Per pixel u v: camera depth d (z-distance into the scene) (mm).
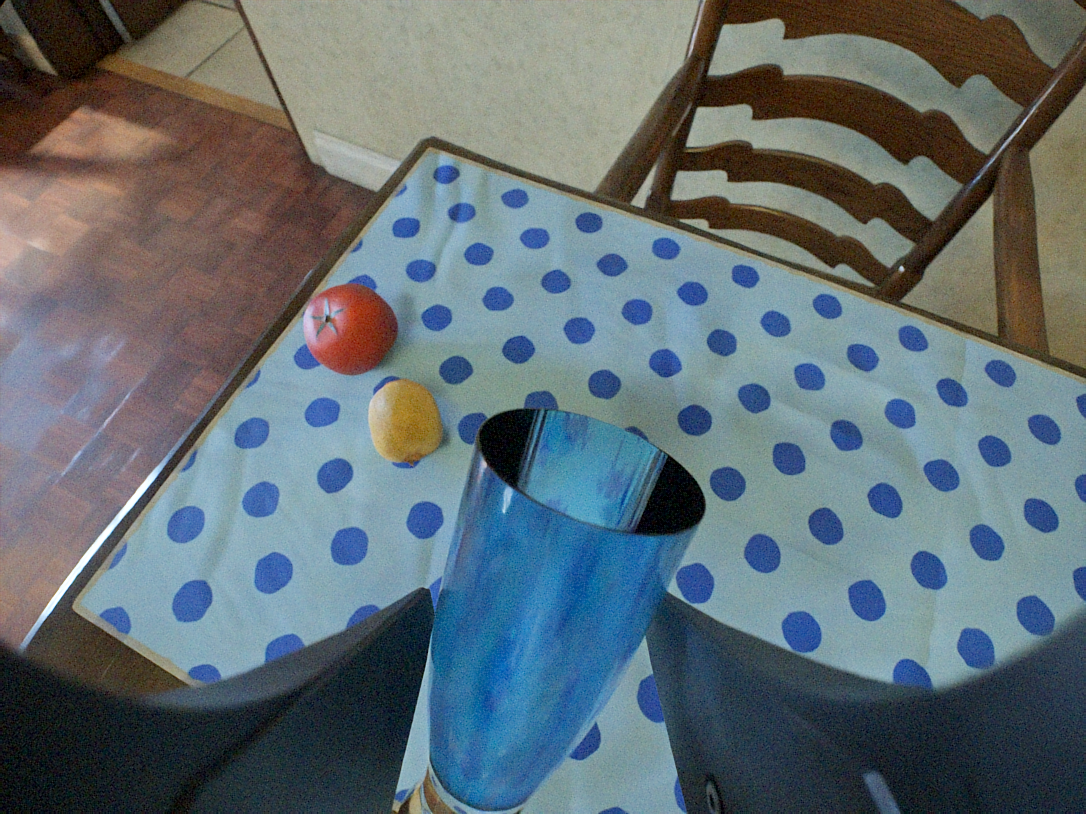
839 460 381
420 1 962
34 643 316
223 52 1744
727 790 83
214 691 63
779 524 361
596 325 423
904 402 403
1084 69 523
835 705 55
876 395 405
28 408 1191
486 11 924
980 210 834
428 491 363
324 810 73
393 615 106
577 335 419
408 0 971
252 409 384
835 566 350
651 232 466
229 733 52
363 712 87
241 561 340
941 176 819
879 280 824
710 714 89
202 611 326
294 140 1575
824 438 388
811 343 423
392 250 449
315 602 331
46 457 1144
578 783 295
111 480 1127
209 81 1679
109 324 1290
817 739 57
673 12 795
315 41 1151
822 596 342
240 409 384
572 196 481
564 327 422
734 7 611
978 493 374
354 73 1180
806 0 591
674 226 470
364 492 361
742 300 438
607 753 302
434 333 416
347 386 394
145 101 1634
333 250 448
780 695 67
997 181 602
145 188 1480
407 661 112
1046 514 369
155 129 1582
